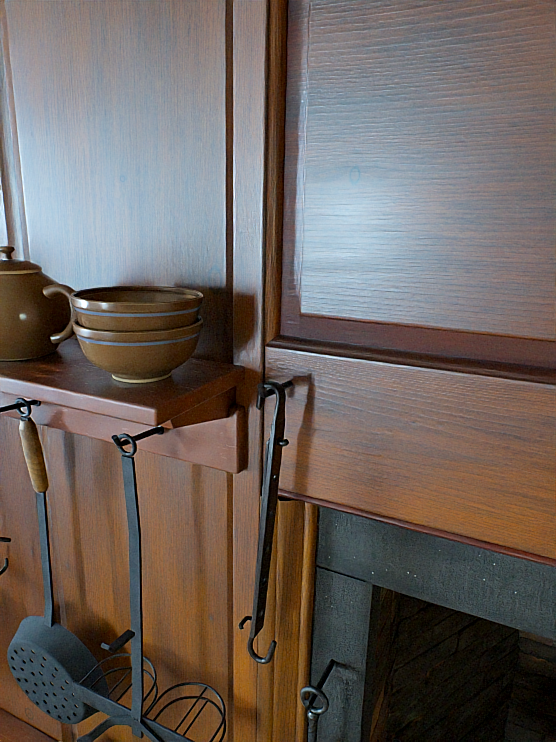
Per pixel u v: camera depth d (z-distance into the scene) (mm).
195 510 858
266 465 683
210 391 655
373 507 696
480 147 556
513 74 529
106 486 935
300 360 692
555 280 555
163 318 598
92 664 970
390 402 652
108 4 714
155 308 587
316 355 681
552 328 566
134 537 774
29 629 995
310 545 761
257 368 718
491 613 681
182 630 937
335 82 603
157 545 914
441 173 578
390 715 1056
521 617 665
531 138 535
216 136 692
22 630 1005
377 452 675
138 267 794
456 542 680
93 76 751
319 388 689
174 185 735
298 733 854
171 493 872
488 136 550
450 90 556
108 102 750
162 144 729
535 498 605
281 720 851
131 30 709
